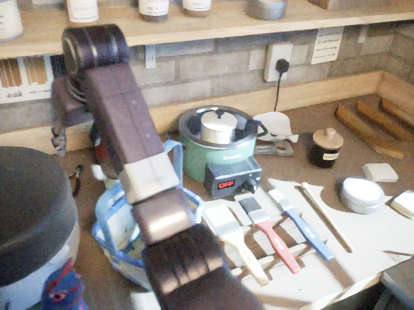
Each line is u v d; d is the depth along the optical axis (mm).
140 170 450
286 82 1232
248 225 788
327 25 903
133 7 866
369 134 1142
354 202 876
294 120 1220
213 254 416
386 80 1369
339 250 793
